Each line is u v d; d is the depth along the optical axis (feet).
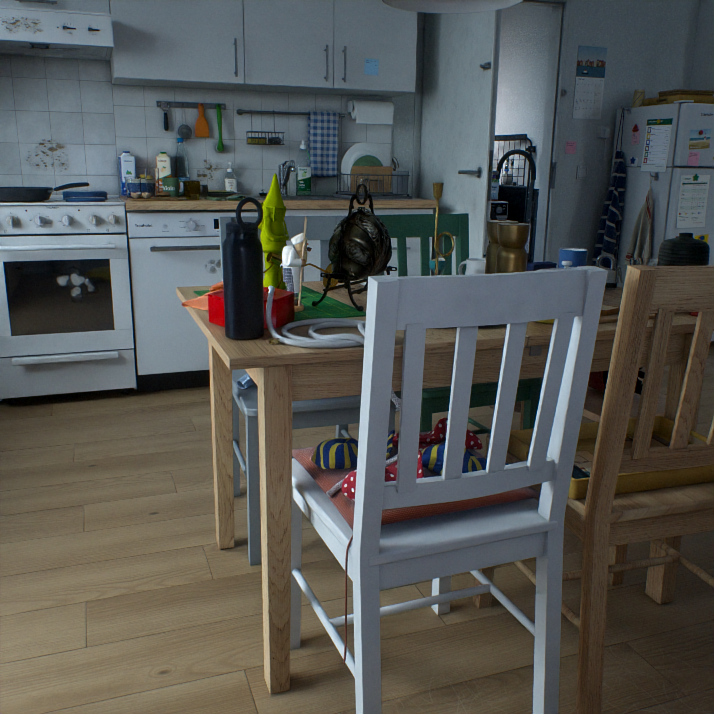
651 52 15.243
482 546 4.271
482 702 5.007
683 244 5.598
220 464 6.710
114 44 10.875
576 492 4.632
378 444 3.725
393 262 12.285
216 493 6.817
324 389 4.684
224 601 6.124
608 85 15.087
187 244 11.097
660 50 15.304
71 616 5.895
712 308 4.107
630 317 4.013
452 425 3.864
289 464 4.664
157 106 12.247
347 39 12.008
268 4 11.467
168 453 9.228
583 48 14.678
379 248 5.655
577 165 15.295
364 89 12.307
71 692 5.051
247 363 4.211
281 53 11.710
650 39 15.161
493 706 4.971
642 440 4.354
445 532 4.225
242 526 7.394
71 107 11.826
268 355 4.246
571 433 4.199
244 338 4.587
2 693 5.033
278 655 4.983
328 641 5.628
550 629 4.516
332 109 13.258
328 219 7.681
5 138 11.616
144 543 7.039
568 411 4.131
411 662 5.400
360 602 3.985
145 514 7.620
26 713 4.853
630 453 4.397
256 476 6.497
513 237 5.168
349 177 13.081
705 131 13.695
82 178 12.134
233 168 12.919
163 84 11.900
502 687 5.154
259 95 12.769
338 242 5.534
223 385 6.538
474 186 11.645
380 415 3.667
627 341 4.053
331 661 5.400
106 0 10.699
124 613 5.943
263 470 4.674
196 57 11.299
